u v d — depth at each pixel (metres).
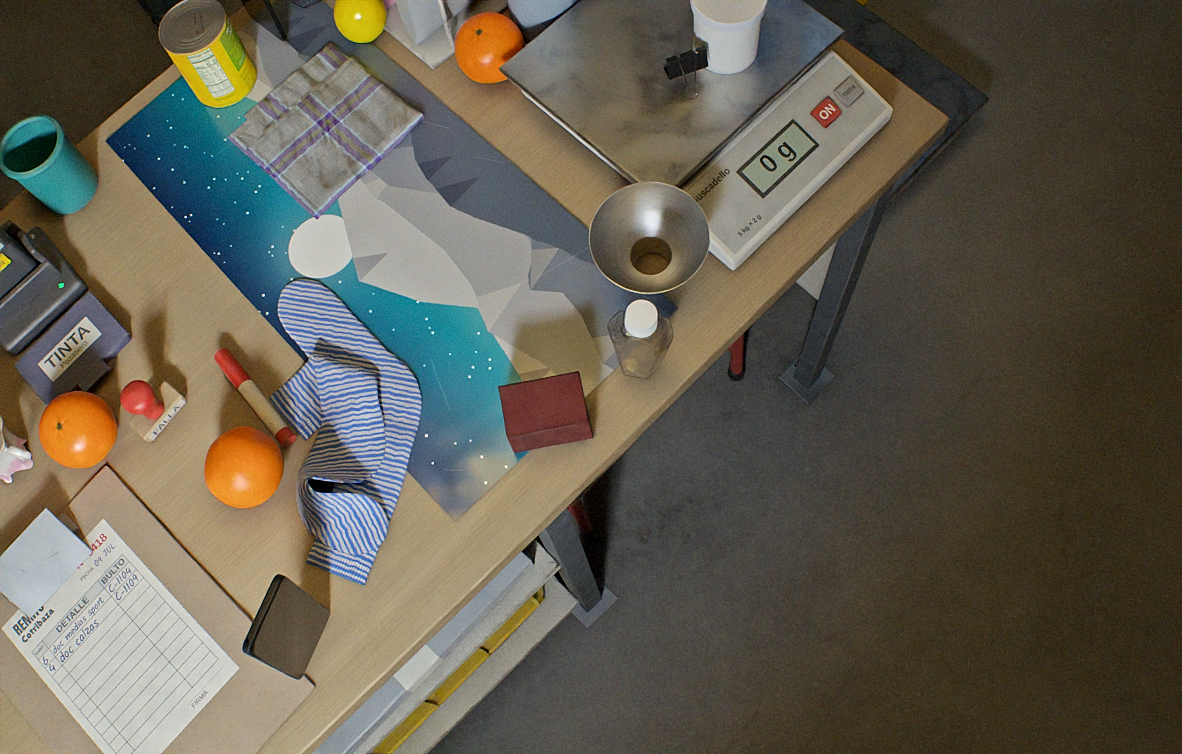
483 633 1.285
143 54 2.194
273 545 0.971
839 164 1.046
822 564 1.719
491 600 1.264
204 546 0.975
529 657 1.701
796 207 1.036
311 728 0.910
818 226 1.044
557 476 0.975
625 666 1.685
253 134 1.129
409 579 0.951
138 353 1.050
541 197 1.076
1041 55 2.032
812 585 1.708
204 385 1.032
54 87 2.185
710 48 1.007
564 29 1.072
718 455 1.796
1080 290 1.852
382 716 1.228
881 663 1.656
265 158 1.115
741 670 1.669
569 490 0.969
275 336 1.045
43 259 1.040
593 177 1.081
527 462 0.981
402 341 1.031
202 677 0.927
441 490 0.976
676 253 1.000
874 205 1.219
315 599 0.950
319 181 1.097
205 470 0.945
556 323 1.026
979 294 1.863
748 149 1.032
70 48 2.220
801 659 1.668
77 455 0.962
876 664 1.656
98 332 1.044
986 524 1.720
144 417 1.005
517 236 1.062
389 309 1.044
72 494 1.002
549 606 1.608
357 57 1.156
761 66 1.040
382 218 1.081
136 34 2.216
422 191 1.089
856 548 1.723
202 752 0.904
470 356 1.021
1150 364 1.793
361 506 0.963
